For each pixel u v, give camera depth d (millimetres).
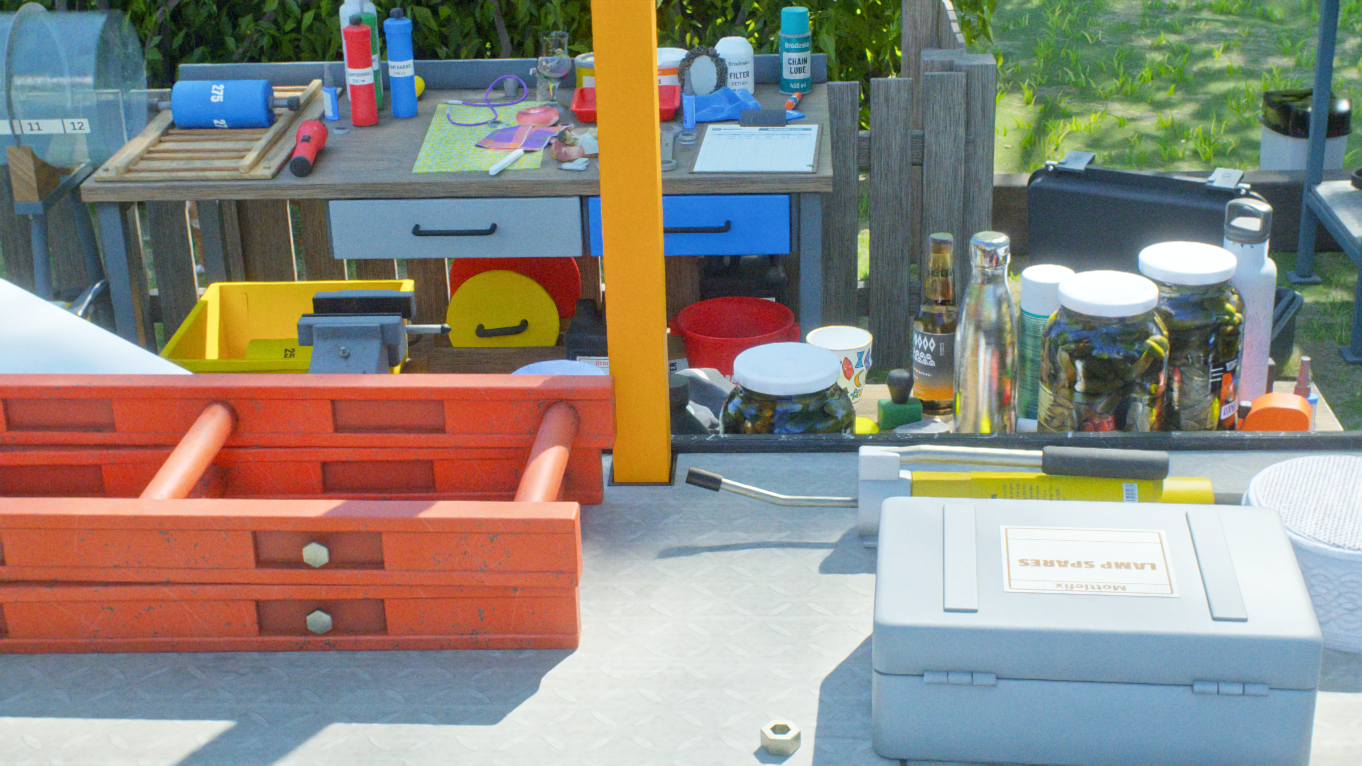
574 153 3595
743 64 3950
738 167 3504
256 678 1501
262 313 4143
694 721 1428
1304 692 1313
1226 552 1404
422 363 4135
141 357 2816
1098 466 1633
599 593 1608
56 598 1523
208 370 3737
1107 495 1634
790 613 1569
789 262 4346
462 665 1510
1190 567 1391
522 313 3961
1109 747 1347
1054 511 1477
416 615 1521
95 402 1756
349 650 1533
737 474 1807
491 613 1518
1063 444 1829
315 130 3660
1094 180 4154
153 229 4390
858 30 5574
